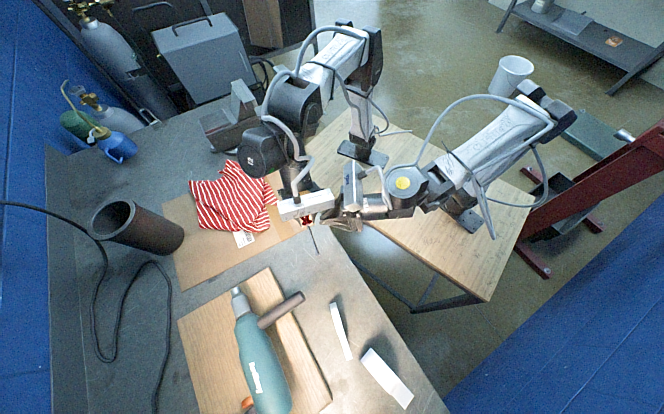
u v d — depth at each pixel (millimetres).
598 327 925
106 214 568
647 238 1307
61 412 471
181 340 564
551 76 2456
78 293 631
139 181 804
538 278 1477
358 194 382
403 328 1346
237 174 768
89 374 546
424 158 876
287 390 475
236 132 811
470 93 2330
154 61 1707
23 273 544
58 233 668
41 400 459
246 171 358
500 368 1103
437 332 1336
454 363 1266
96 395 527
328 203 374
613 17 2396
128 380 540
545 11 2573
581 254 1549
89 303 619
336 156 883
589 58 2607
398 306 1402
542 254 1550
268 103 361
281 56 2648
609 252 1457
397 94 2327
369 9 3168
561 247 1572
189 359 543
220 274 654
